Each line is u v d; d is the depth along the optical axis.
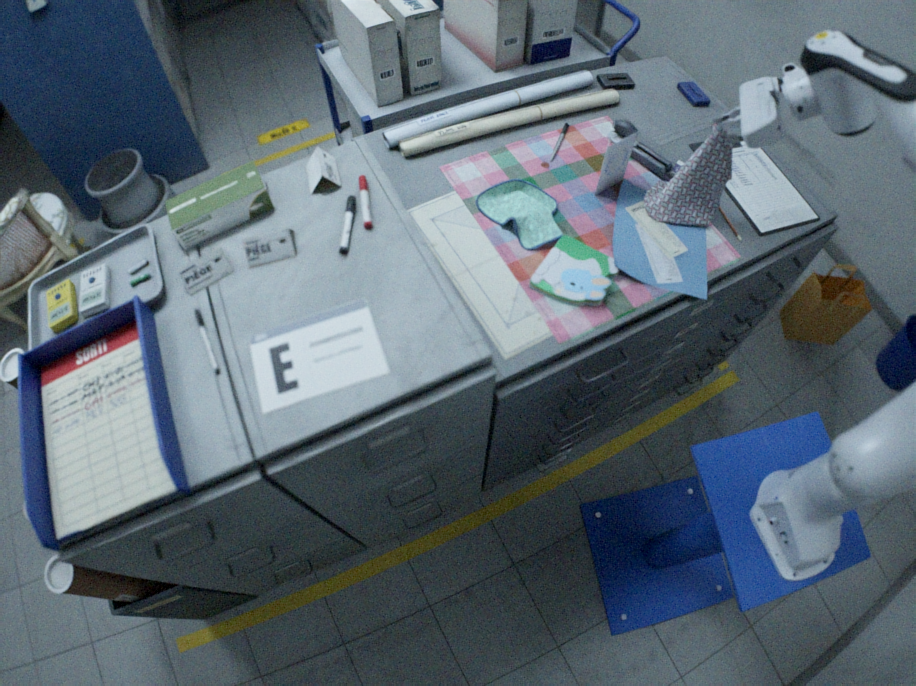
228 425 0.767
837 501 0.701
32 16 1.449
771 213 1.123
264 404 0.783
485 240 1.085
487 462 1.325
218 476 0.732
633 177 1.177
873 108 0.643
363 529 1.325
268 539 1.034
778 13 1.856
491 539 1.641
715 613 1.487
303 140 2.601
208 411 0.778
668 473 1.729
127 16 1.681
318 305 0.870
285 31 3.225
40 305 0.883
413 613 1.530
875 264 1.965
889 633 1.186
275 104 2.778
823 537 0.777
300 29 3.225
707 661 1.413
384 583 1.575
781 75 2.018
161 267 0.922
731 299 1.160
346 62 1.488
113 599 1.005
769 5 1.876
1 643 1.386
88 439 0.742
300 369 0.811
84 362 0.812
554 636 1.484
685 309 1.039
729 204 1.141
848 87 0.626
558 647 1.468
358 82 1.448
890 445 0.548
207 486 1.036
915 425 0.521
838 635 1.404
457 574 1.587
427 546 1.631
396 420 0.803
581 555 1.607
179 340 0.842
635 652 1.445
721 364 1.928
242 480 0.749
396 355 0.822
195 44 3.235
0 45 1.453
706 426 1.809
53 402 0.773
